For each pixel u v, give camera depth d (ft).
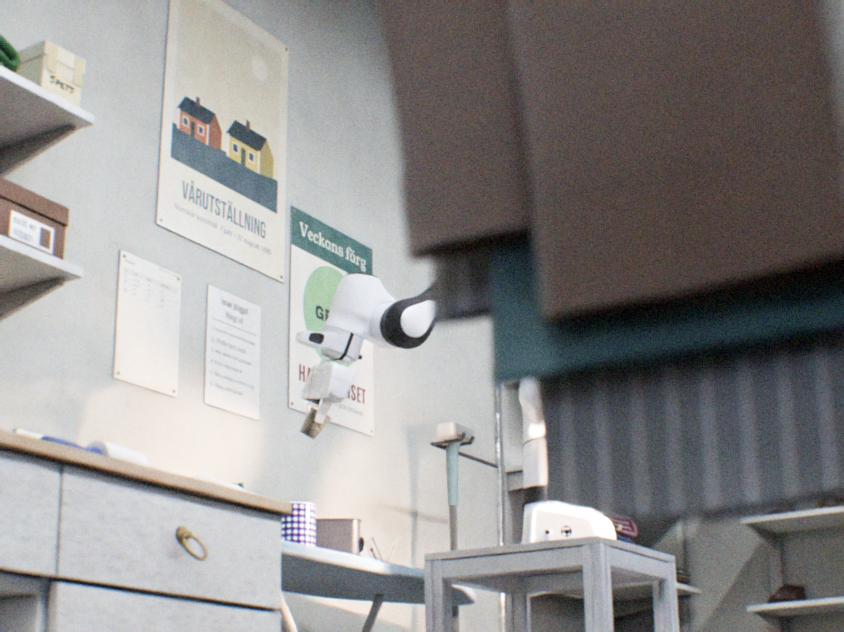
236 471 10.699
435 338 13.909
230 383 10.809
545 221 2.258
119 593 6.101
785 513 14.826
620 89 2.250
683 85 2.182
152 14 10.727
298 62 12.518
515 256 2.394
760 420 2.176
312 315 11.993
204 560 6.665
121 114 10.201
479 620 13.704
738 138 2.099
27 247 7.926
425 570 8.987
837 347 2.136
